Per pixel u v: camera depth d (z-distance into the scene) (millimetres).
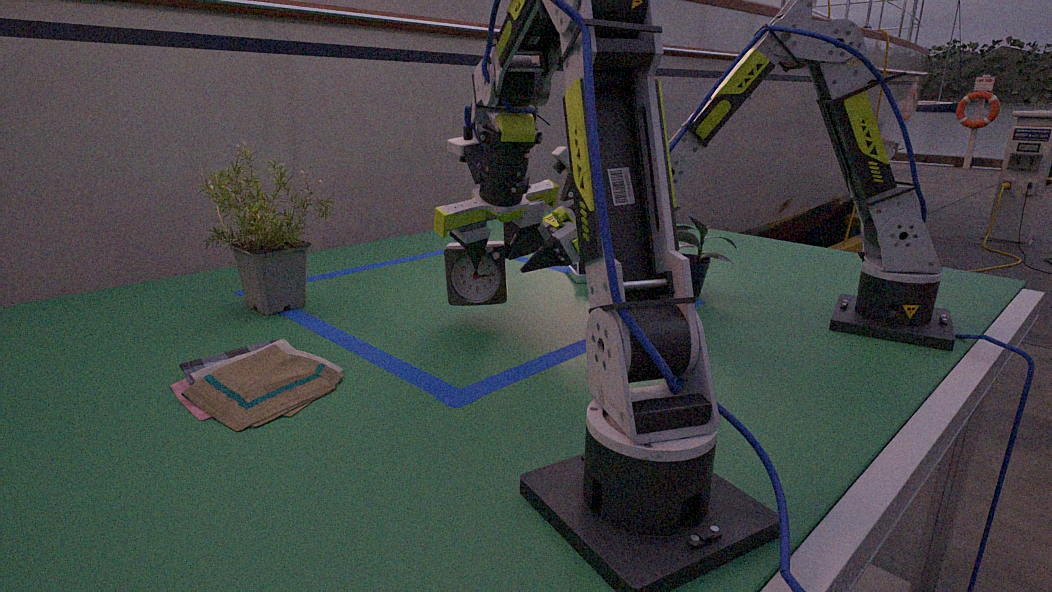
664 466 423
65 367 739
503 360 766
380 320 898
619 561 417
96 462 551
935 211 6970
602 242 429
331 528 470
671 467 424
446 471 541
